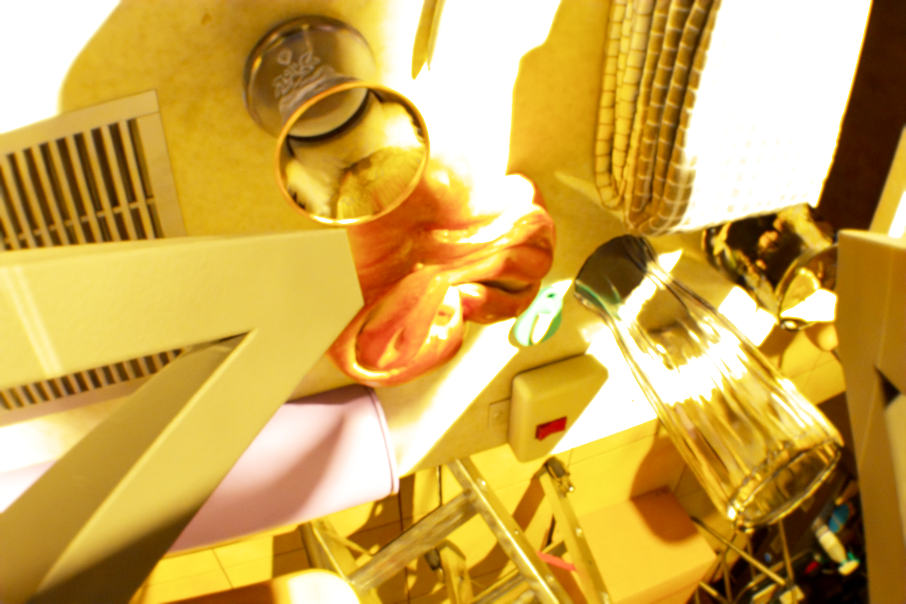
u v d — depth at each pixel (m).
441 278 0.389
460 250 0.375
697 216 0.396
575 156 0.425
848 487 2.666
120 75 0.292
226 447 0.070
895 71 0.579
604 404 0.553
